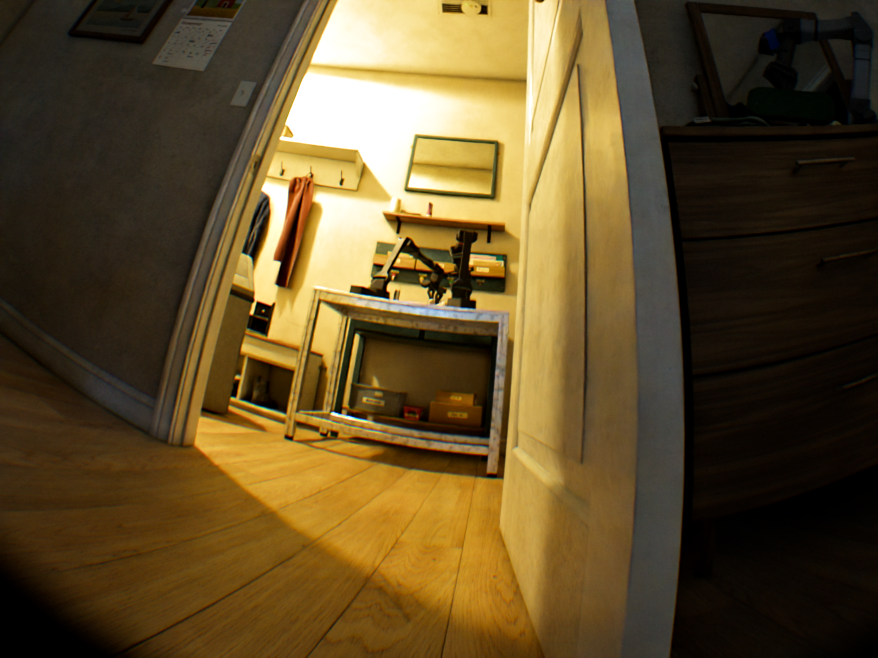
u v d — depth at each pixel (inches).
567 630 6.15
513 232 112.74
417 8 129.13
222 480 22.67
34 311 32.16
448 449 51.78
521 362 33.23
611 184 15.59
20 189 43.95
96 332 33.21
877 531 9.19
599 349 13.21
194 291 39.36
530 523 15.61
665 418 8.64
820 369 19.47
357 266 105.03
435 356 89.73
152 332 35.20
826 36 47.90
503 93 144.66
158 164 50.78
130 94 58.71
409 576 14.05
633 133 15.11
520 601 11.72
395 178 123.47
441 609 10.45
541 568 11.20
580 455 12.23
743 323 22.86
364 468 43.62
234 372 58.41
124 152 51.43
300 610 7.93
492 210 117.18
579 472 12.18
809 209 28.01
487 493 38.28
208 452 29.15
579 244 19.51
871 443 14.44
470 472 51.11
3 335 27.04
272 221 112.05
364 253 107.65
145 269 40.41
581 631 5.44
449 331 80.57
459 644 7.34
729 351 21.69
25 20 71.10
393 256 86.58
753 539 15.24
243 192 49.69
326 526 19.85
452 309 69.15
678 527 6.25
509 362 88.90
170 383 31.24
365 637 6.97
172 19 70.72
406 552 17.83
